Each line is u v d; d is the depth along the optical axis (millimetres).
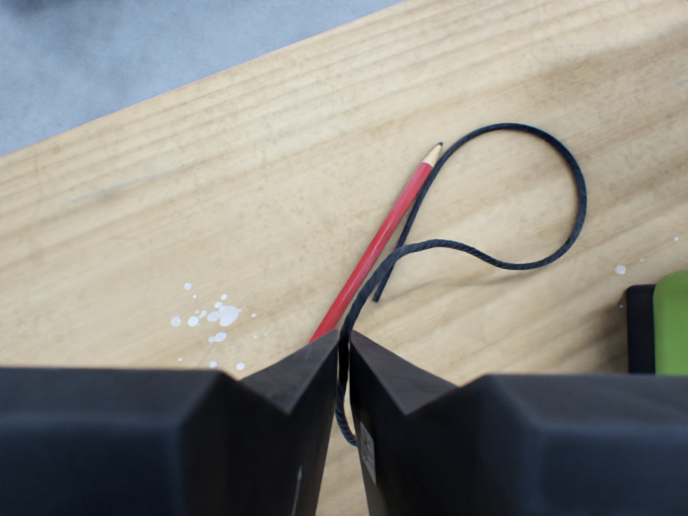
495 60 166
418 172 151
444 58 166
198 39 1153
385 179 157
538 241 154
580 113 163
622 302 151
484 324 148
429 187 157
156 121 159
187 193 154
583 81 165
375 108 162
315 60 164
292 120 160
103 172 155
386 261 94
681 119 163
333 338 83
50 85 1121
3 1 1160
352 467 140
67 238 151
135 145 157
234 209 154
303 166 157
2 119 1102
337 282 150
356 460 140
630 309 146
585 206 152
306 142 159
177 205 153
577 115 163
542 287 151
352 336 86
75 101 1115
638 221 156
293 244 152
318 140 159
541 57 167
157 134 158
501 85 164
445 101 163
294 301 148
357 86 163
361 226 154
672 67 167
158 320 146
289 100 161
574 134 161
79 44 1143
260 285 149
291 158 157
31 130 1099
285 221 153
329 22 1170
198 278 149
